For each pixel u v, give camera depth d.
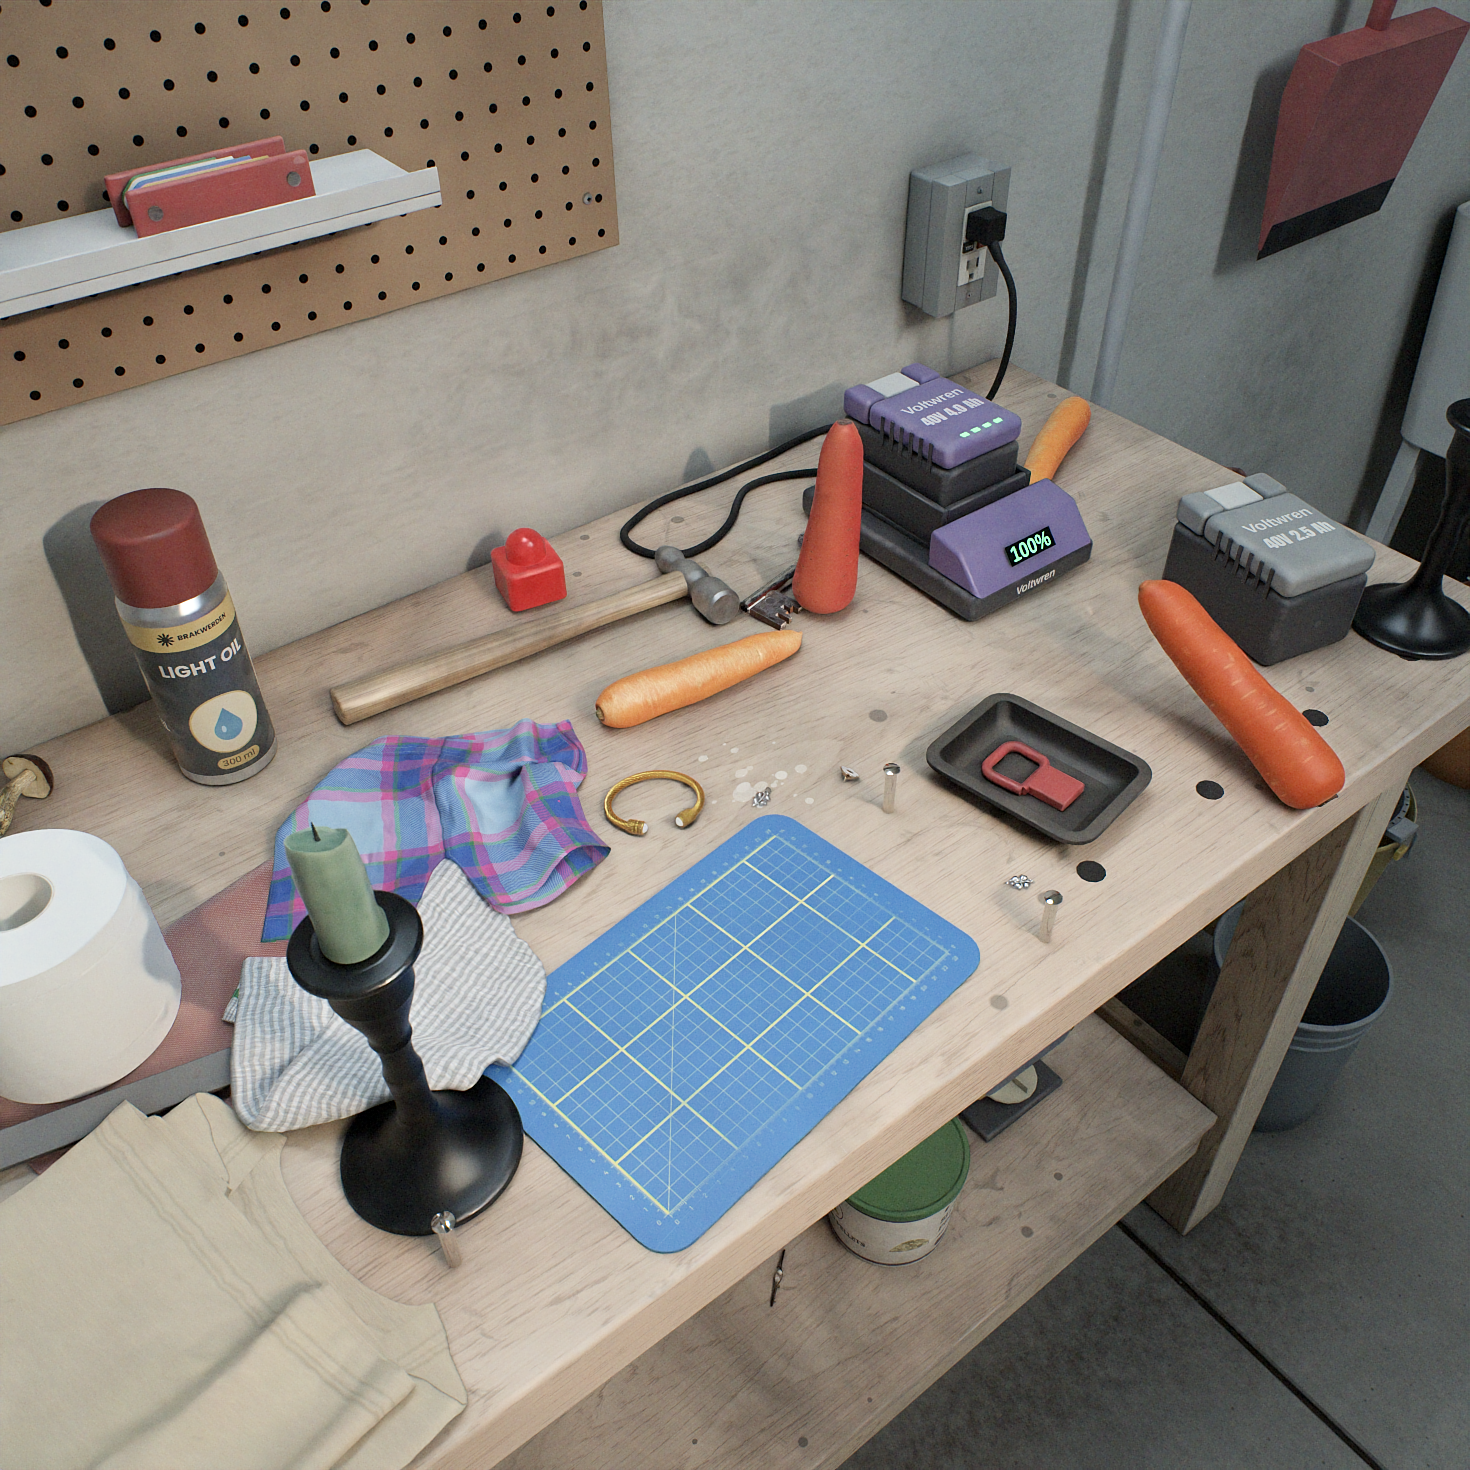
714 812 0.890
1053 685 0.987
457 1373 0.615
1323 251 1.690
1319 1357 1.503
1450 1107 1.742
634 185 1.012
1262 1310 1.543
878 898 0.828
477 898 0.824
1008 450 1.060
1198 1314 1.541
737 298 1.133
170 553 0.794
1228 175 1.478
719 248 1.093
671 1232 0.665
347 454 0.981
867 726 0.954
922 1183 1.269
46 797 0.904
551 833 0.844
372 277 0.895
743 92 1.029
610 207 0.981
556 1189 0.685
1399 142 1.523
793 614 1.054
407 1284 0.648
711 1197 0.679
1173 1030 1.835
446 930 0.804
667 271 1.073
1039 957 0.796
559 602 1.068
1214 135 1.425
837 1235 1.346
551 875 0.836
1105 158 1.334
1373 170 1.529
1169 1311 1.543
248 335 0.863
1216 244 1.534
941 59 1.135
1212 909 0.865
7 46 0.702
